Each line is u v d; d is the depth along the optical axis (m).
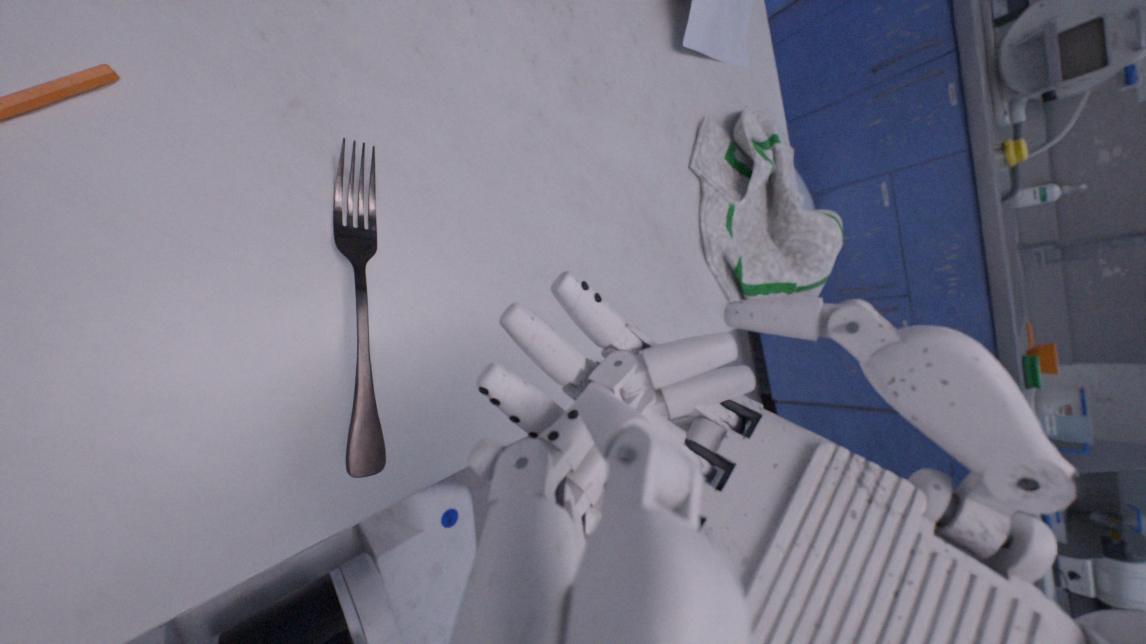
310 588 0.478
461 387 0.295
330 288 0.248
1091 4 1.126
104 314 0.189
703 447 0.140
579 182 0.382
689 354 0.129
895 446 1.595
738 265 0.512
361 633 0.443
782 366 1.843
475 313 0.307
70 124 0.187
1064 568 1.472
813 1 1.453
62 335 0.181
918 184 1.355
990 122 1.239
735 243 0.537
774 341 1.844
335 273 0.250
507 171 0.333
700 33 0.488
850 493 0.116
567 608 0.085
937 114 1.283
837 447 0.122
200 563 0.204
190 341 0.207
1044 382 1.664
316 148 0.249
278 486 0.225
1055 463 0.096
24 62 0.180
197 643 0.516
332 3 0.260
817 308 0.120
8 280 0.173
